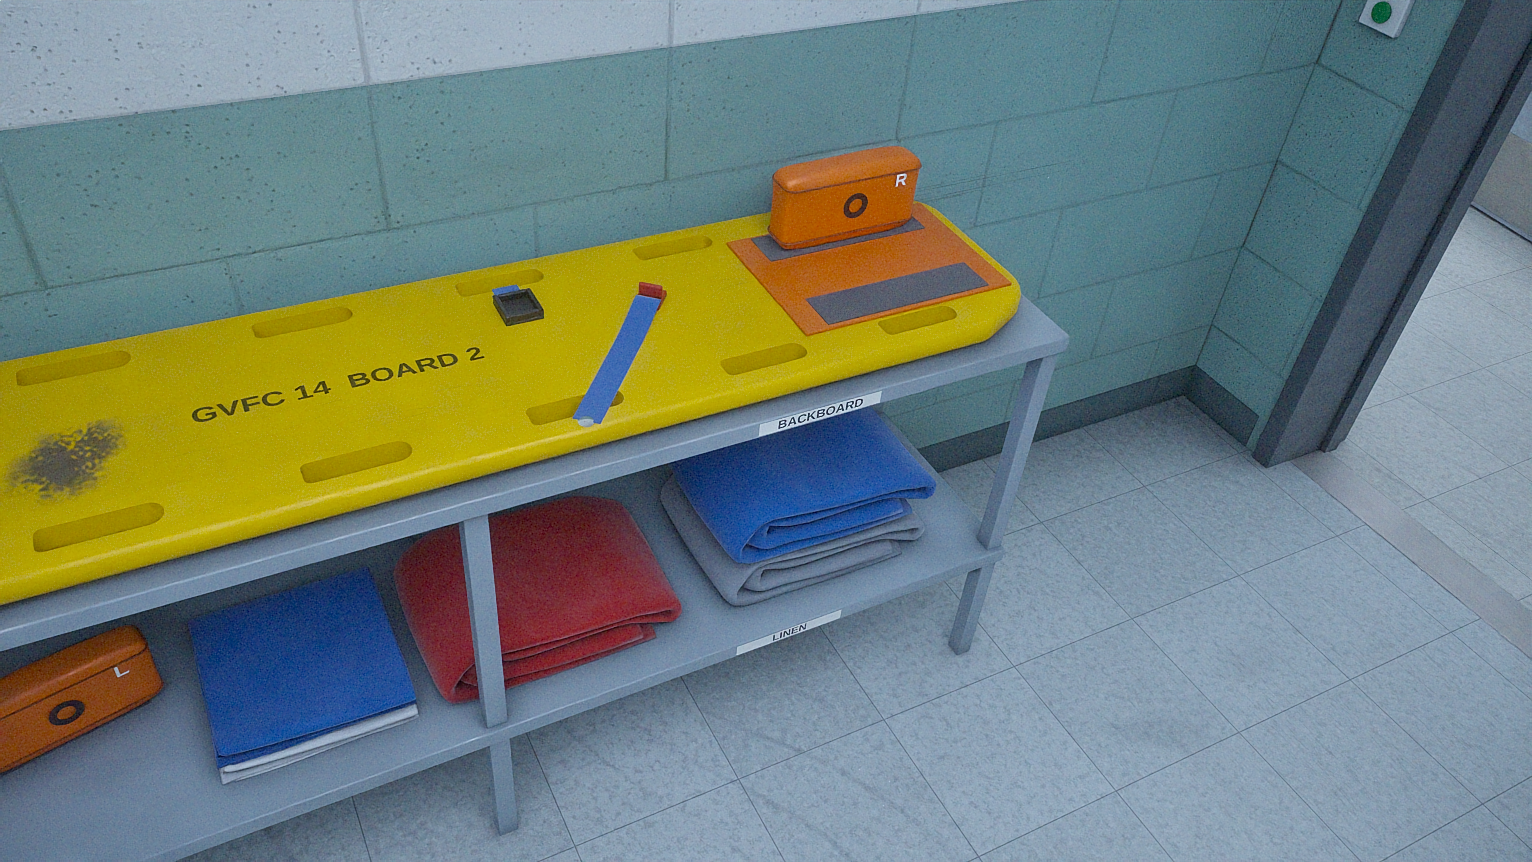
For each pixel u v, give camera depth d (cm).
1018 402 196.7
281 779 170.4
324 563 201.6
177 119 150.4
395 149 166.3
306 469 144.4
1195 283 279.2
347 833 197.2
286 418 149.6
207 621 182.6
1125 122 233.6
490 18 161.2
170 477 140.2
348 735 174.1
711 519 196.0
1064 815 210.6
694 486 200.8
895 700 226.5
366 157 165.0
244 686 175.4
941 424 266.2
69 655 167.6
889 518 205.2
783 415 165.9
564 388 158.5
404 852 195.4
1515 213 385.9
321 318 168.1
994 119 216.6
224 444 145.1
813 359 167.9
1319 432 289.0
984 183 225.9
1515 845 213.9
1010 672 233.9
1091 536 265.0
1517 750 229.9
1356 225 251.1
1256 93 247.0
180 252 161.0
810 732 219.4
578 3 165.8
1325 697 235.8
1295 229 264.7
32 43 138.1
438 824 199.6
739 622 199.1
